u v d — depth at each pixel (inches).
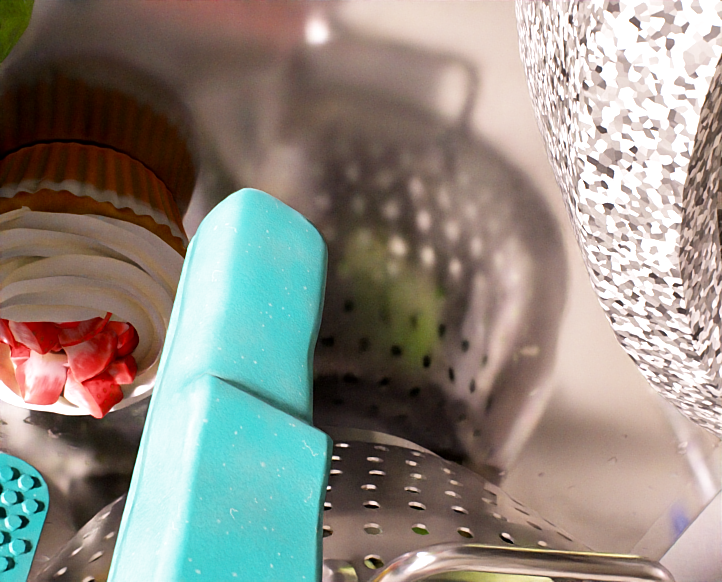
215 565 3.79
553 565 8.51
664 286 4.68
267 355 4.75
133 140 10.15
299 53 9.67
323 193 10.92
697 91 3.86
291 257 5.25
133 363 9.83
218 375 4.46
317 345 12.63
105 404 9.77
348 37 9.61
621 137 4.22
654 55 3.90
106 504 14.50
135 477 4.40
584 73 4.18
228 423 4.22
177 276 9.44
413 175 10.89
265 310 4.92
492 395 13.77
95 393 9.63
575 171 4.57
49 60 9.41
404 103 10.22
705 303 4.88
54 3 9.02
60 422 13.10
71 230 9.05
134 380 10.13
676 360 5.15
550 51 4.75
